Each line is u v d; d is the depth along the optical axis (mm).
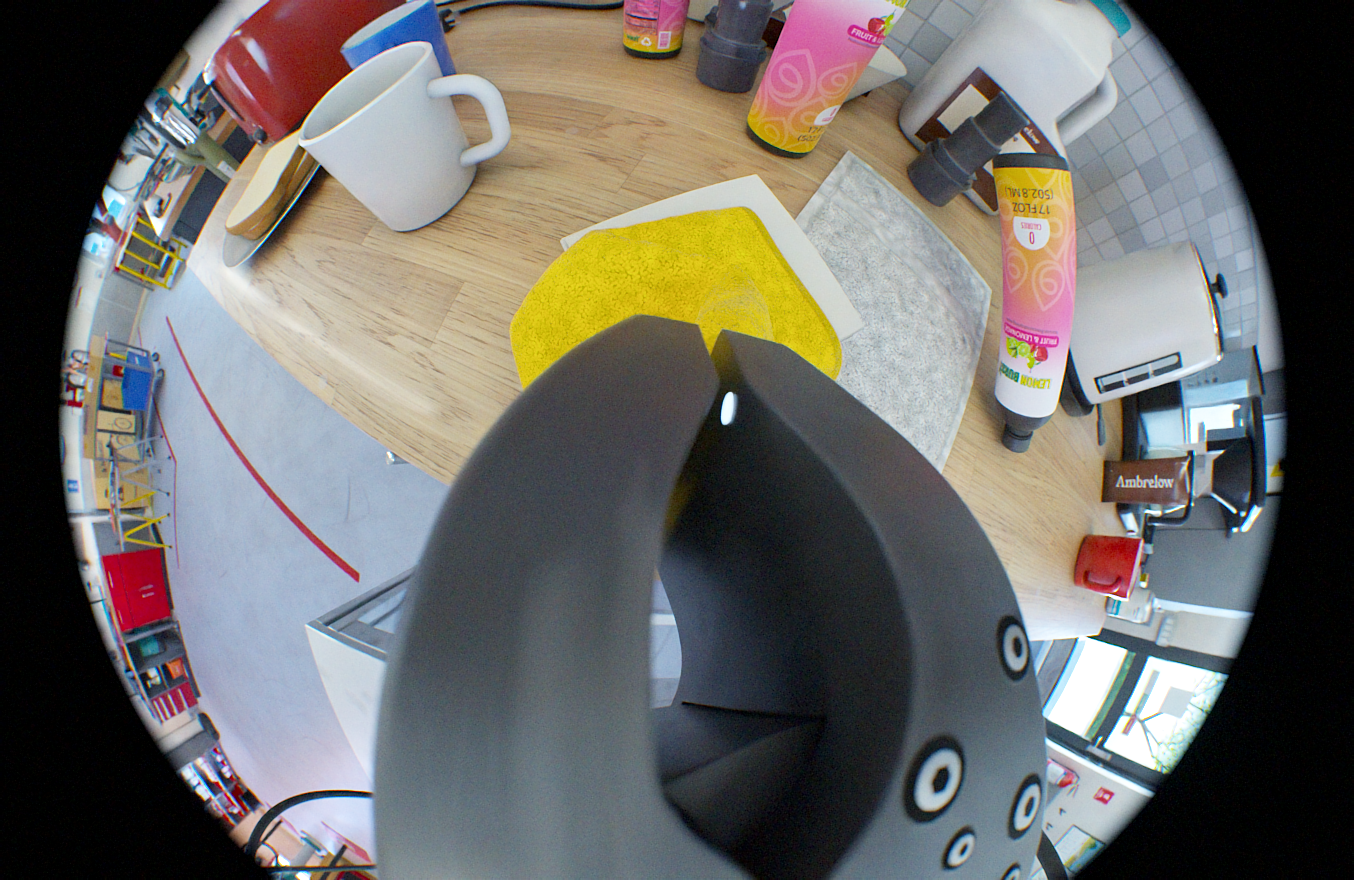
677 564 80
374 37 69
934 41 158
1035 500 196
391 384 147
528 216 165
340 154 75
